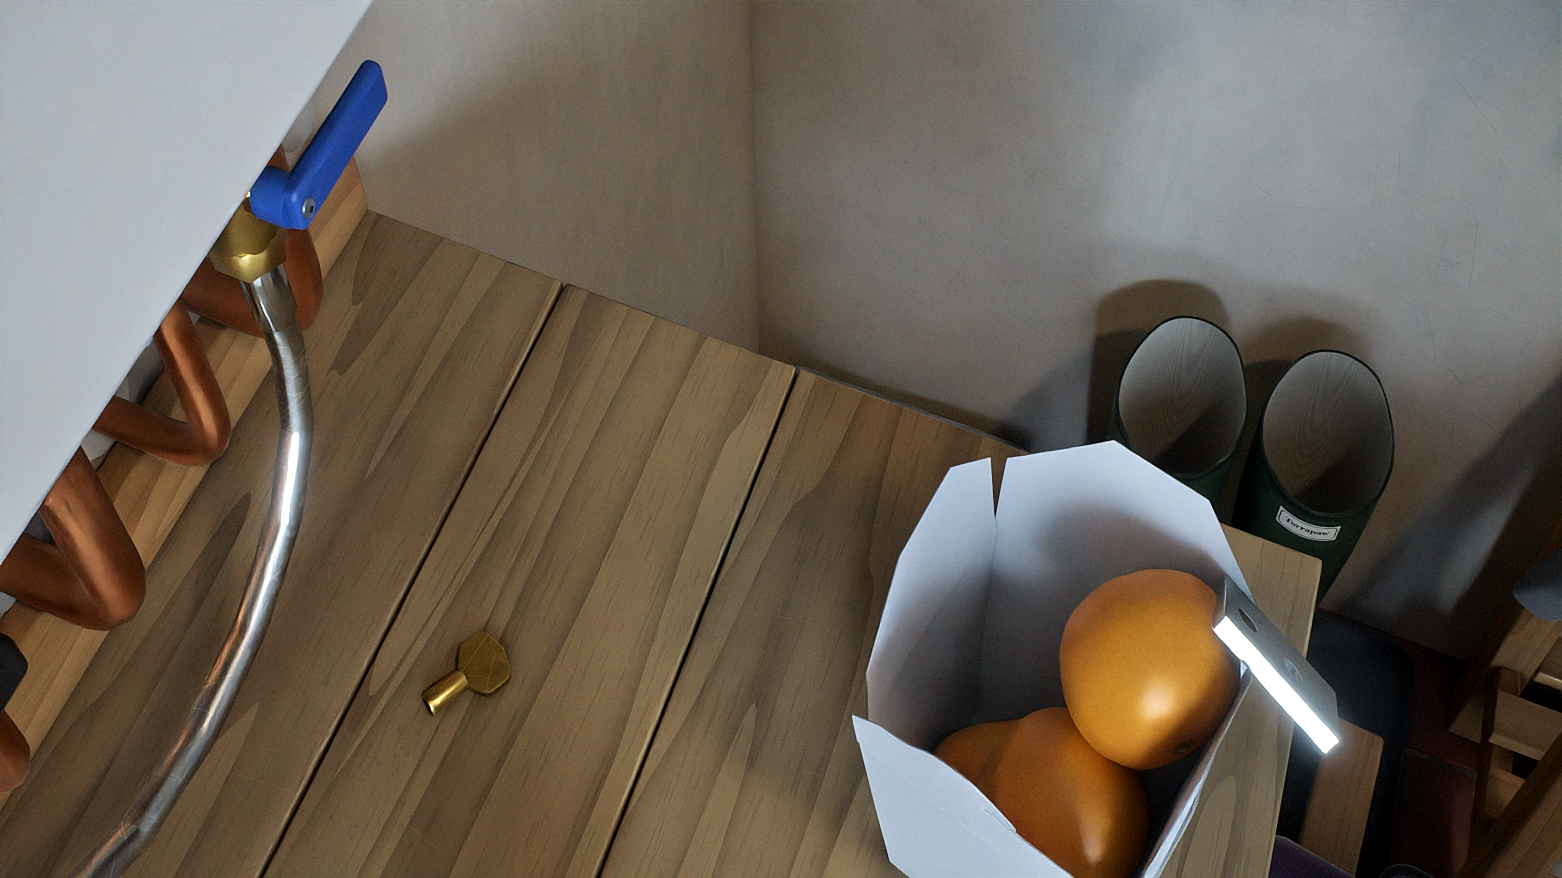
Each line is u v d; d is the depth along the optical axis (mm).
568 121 1078
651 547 707
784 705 668
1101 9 1272
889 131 1453
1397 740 1586
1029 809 529
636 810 644
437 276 786
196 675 676
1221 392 1394
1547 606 392
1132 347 1522
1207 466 1444
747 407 746
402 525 713
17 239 173
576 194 1124
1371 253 1335
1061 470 551
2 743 544
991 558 602
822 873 631
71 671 667
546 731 662
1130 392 1412
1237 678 512
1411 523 1539
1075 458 544
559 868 632
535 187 1052
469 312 775
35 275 177
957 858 565
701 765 654
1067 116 1360
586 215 1153
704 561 703
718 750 657
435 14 866
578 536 710
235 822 643
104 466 675
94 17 176
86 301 187
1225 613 503
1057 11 1290
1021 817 531
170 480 701
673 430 739
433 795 648
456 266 789
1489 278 1306
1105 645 508
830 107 1461
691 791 648
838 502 719
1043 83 1346
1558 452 1405
